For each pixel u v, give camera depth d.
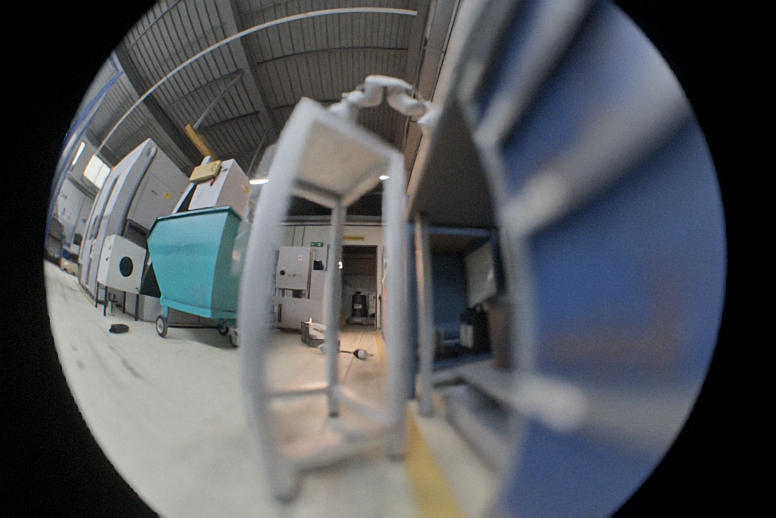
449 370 0.667
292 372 1.061
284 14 1.430
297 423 0.489
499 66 0.184
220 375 0.705
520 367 0.192
